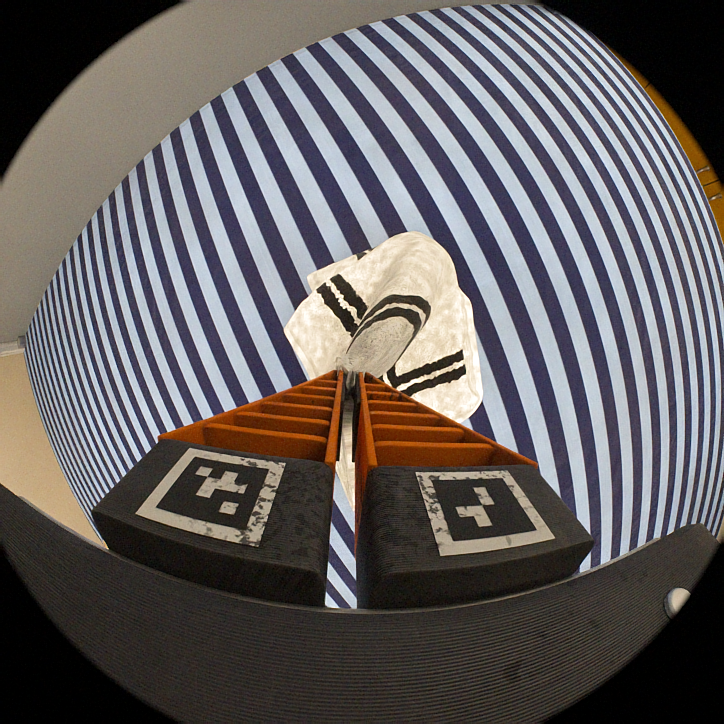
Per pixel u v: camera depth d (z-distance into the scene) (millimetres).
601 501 297
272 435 56
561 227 261
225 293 334
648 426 271
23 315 402
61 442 476
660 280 241
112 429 414
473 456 59
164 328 358
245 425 65
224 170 310
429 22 225
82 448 452
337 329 243
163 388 373
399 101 264
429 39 234
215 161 310
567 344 281
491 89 240
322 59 263
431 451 58
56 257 366
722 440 235
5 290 292
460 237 284
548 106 230
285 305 325
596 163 234
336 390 89
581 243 259
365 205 294
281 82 278
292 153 295
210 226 325
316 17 206
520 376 295
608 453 287
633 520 290
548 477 306
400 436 66
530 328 286
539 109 234
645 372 264
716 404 235
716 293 213
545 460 304
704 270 215
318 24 221
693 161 328
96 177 288
